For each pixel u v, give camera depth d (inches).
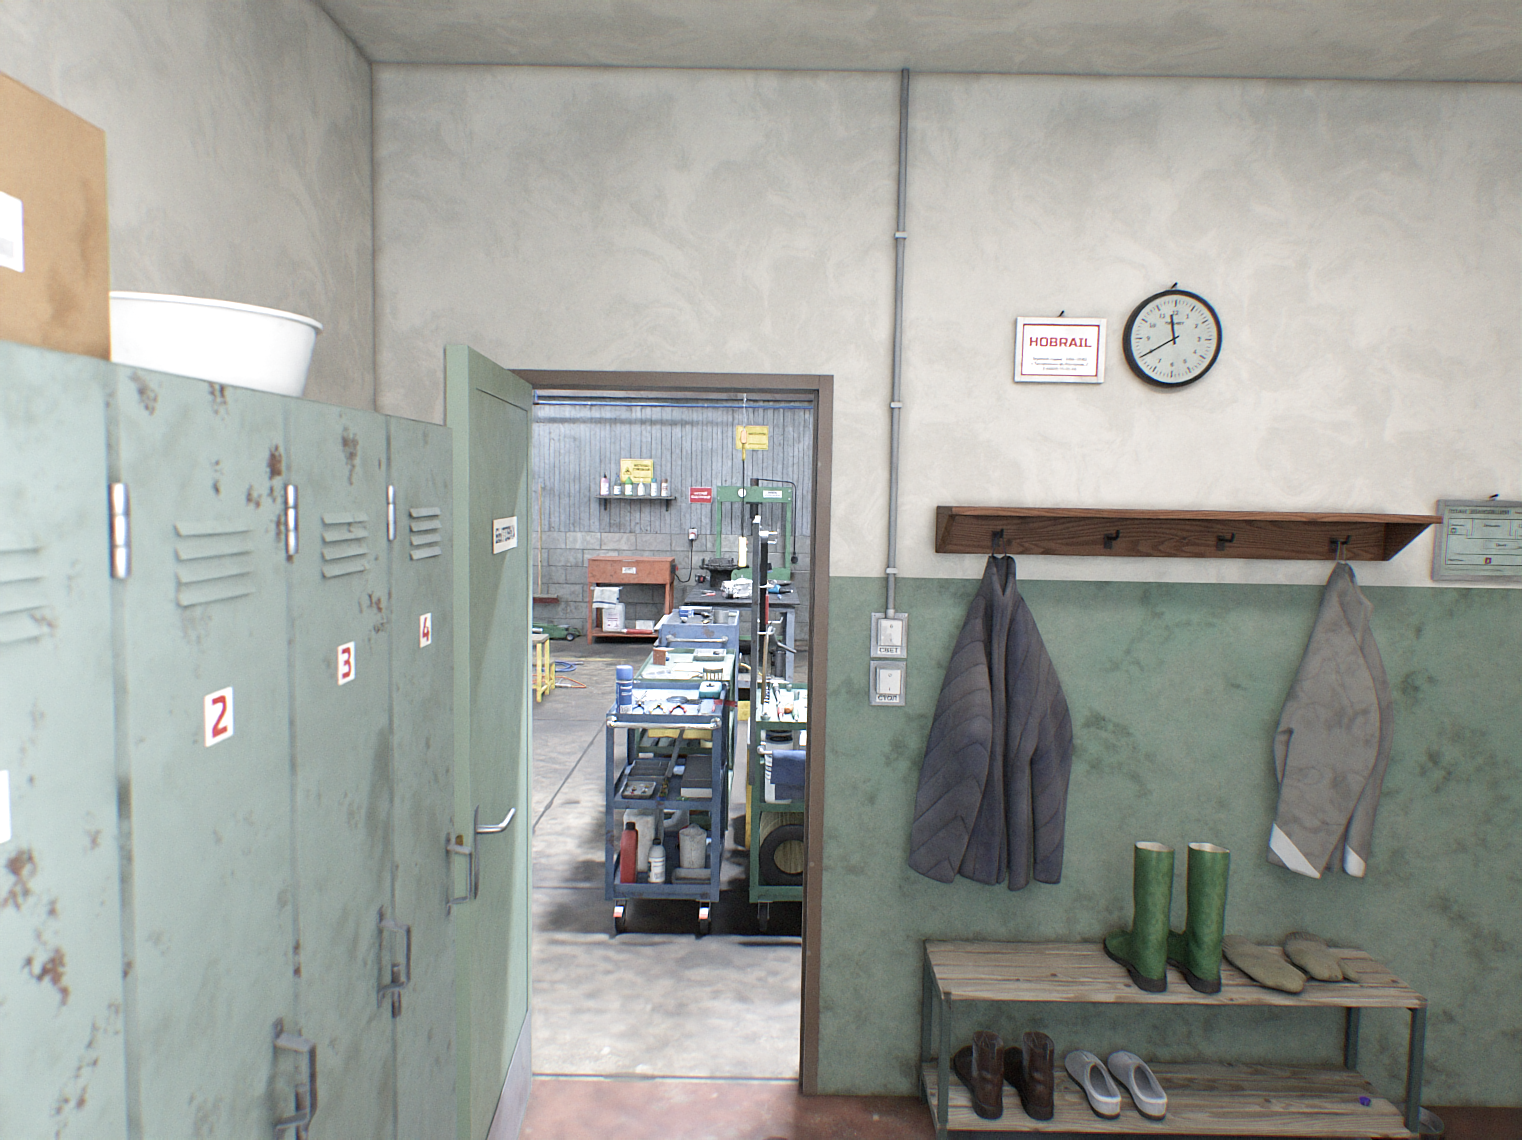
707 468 463.22
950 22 97.22
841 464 112.31
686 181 110.03
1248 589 113.26
